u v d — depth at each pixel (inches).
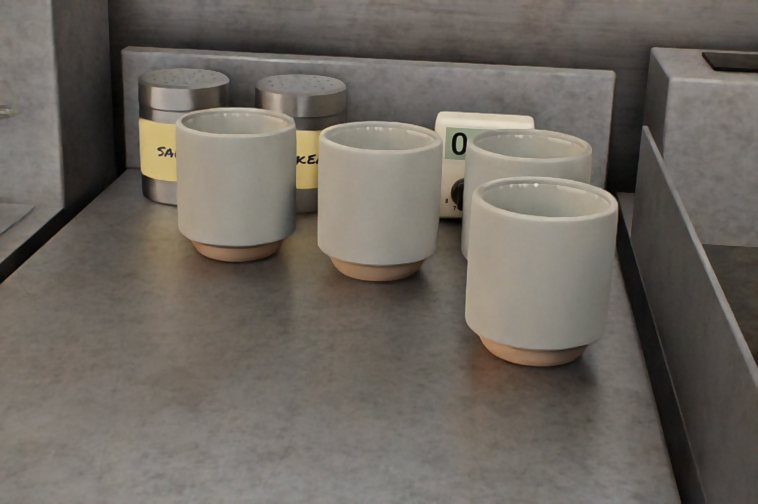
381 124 31.49
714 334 21.20
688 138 33.05
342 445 22.46
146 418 23.22
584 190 26.65
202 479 21.16
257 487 20.97
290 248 32.59
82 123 36.47
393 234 29.44
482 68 36.99
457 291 29.99
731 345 19.73
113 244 32.45
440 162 29.91
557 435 23.09
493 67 37.10
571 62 39.63
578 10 39.04
